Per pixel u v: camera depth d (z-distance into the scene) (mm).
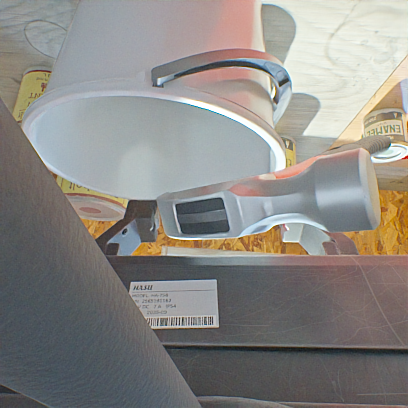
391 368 99
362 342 102
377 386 95
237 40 301
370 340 103
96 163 460
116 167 481
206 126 507
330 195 103
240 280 122
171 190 499
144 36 268
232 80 279
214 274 124
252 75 303
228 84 274
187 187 496
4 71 608
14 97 685
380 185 995
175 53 264
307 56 523
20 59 574
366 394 94
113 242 155
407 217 1008
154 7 281
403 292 114
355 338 103
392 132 611
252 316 111
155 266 129
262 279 121
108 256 135
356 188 99
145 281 124
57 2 459
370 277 119
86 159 447
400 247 980
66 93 250
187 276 124
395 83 563
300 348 103
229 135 478
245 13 326
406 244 983
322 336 104
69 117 415
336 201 102
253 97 293
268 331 107
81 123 438
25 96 570
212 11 295
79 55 279
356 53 510
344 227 107
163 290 120
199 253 961
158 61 258
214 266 127
